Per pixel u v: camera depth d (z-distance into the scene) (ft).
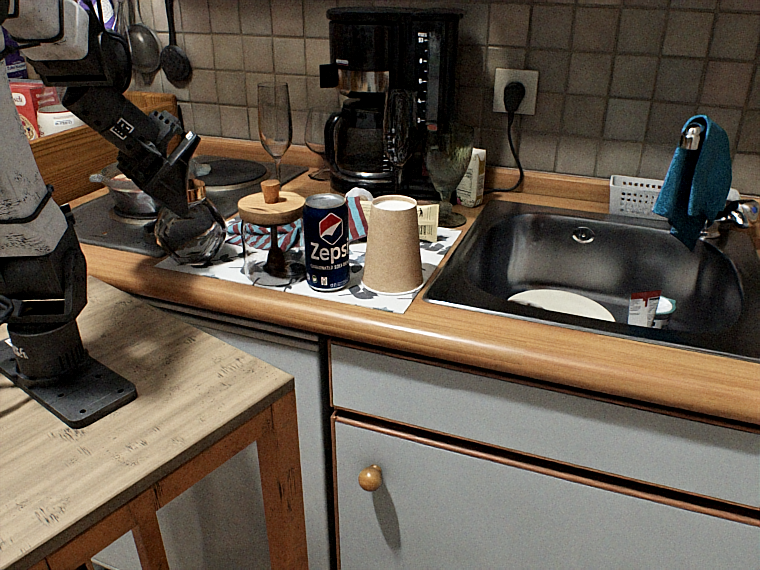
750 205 3.069
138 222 3.439
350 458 2.968
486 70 3.834
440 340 2.448
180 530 3.775
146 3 4.477
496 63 3.794
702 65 3.399
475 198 3.711
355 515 3.130
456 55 3.350
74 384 1.992
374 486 2.834
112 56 2.317
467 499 2.810
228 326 2.887
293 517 2.340
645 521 2.512
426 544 3.035
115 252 3.127
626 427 2.360
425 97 3.428
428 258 3.067
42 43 1.999
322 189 4.041
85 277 2.030
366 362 2.682
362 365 2.697
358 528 3.165
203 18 4.366
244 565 3.686
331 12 3.389
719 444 2.249
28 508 1.565
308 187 4.077
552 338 2.418
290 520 2.330
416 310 2.612
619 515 2.546
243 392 2.019
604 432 2.404
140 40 4.476
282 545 2.374
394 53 3.357
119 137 2.505
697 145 2.633
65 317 1.923
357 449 2.925
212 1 4.287
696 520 2.422
